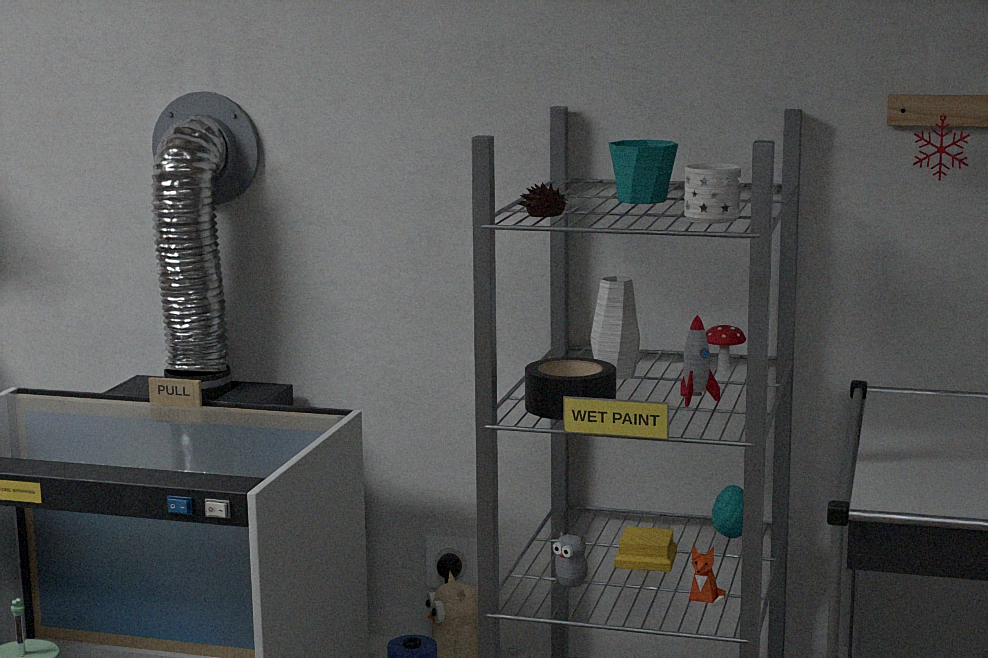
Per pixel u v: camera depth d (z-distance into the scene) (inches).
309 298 91.80
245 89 89.96
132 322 95.28
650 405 70.21
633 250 85.99
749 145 83.05
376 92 87.91
